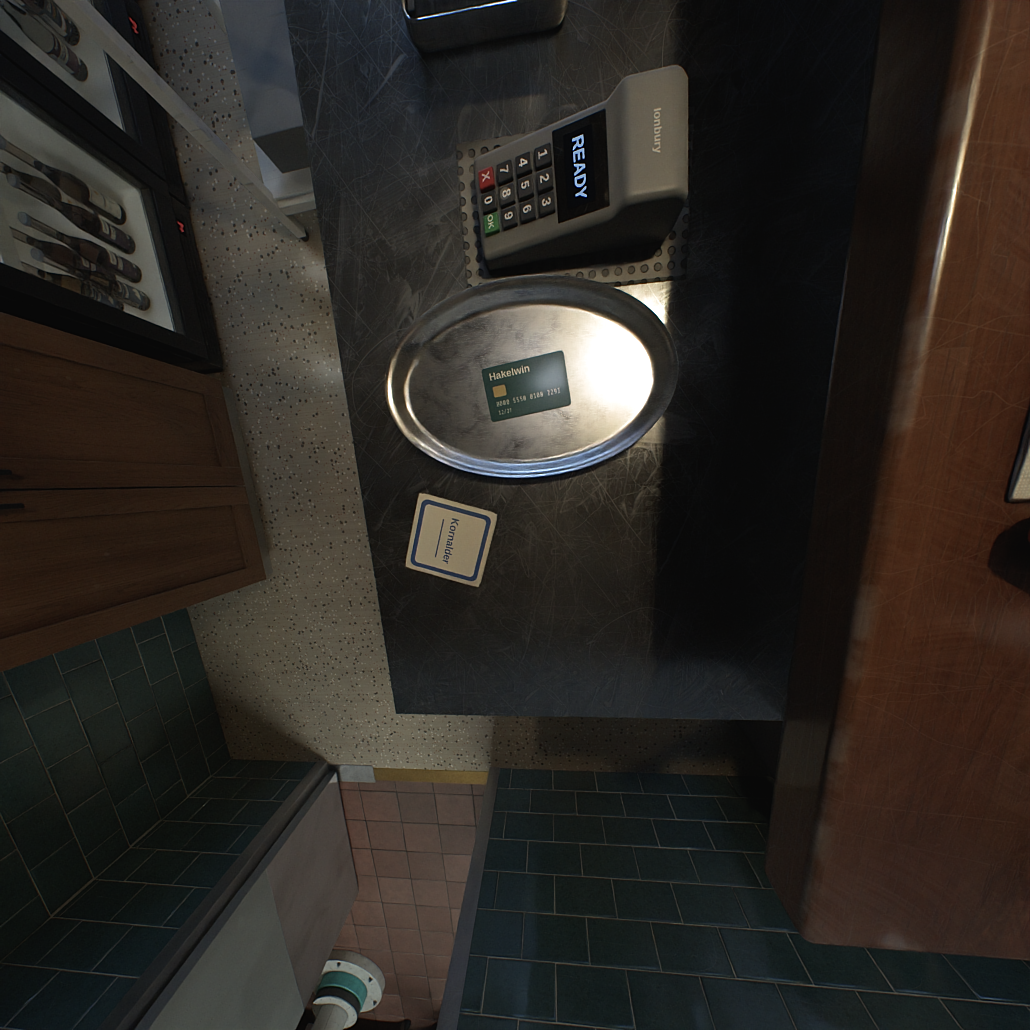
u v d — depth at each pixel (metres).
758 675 0.359
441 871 1.692
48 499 0.733
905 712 0.167
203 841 1.256
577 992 0.839
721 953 0.893
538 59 0.261
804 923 0.206
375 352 0.320
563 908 1.005
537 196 0.254
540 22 0.250
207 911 1.041
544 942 0.932
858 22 0.241
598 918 0.978
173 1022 0.899
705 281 0.284
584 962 0.890
